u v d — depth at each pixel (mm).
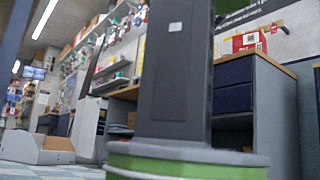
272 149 1239
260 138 1174
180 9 826
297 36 1675
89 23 5546
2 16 980
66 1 5037
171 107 732
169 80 762
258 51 1281
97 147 2981
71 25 6072
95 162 2932
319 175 1358
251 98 1222
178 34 799
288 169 1332
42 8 5380
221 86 1406
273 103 1325
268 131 1239
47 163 2181
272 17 1882
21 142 2149
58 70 7458
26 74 6808
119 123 2736
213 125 1761
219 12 1187
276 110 1337
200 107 698
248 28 2056
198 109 699
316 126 1438
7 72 517
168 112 731
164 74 775
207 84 728
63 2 5082
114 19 4225
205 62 733
